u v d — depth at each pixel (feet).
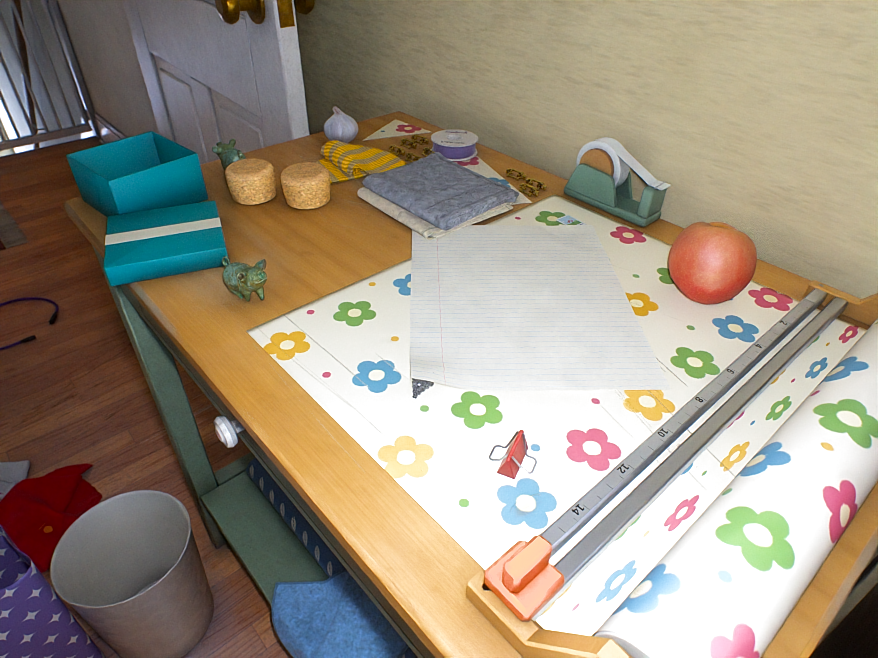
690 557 1.005
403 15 3.200
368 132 3.081
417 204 2.268
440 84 3.201
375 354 1.701
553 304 1.896
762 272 2.071
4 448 4.572
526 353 1.707
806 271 2.160
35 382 5.147
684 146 2.315
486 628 1.099
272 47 2.985
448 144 2.764
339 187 2.562
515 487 1.346
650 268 2.081
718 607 0.922
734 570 0.969
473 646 1.074
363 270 2.048
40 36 8.397
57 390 5.074
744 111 2.098
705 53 2.117
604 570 1.191
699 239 1.780
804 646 1.081
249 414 1.513
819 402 1.307
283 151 2.867
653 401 1.567
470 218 2.285
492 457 1.413
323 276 2.016
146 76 4.862
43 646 2.905
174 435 3.177
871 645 1.688
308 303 1.892
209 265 2.035
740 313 1.879
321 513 1.315
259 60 3.154
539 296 1.930
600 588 1.161
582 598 1.145
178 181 2.327
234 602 3.652
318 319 1.827
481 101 3.026
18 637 2.769
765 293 1.969
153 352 2.851
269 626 3.541
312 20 3.856
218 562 3.857
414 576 1.177
